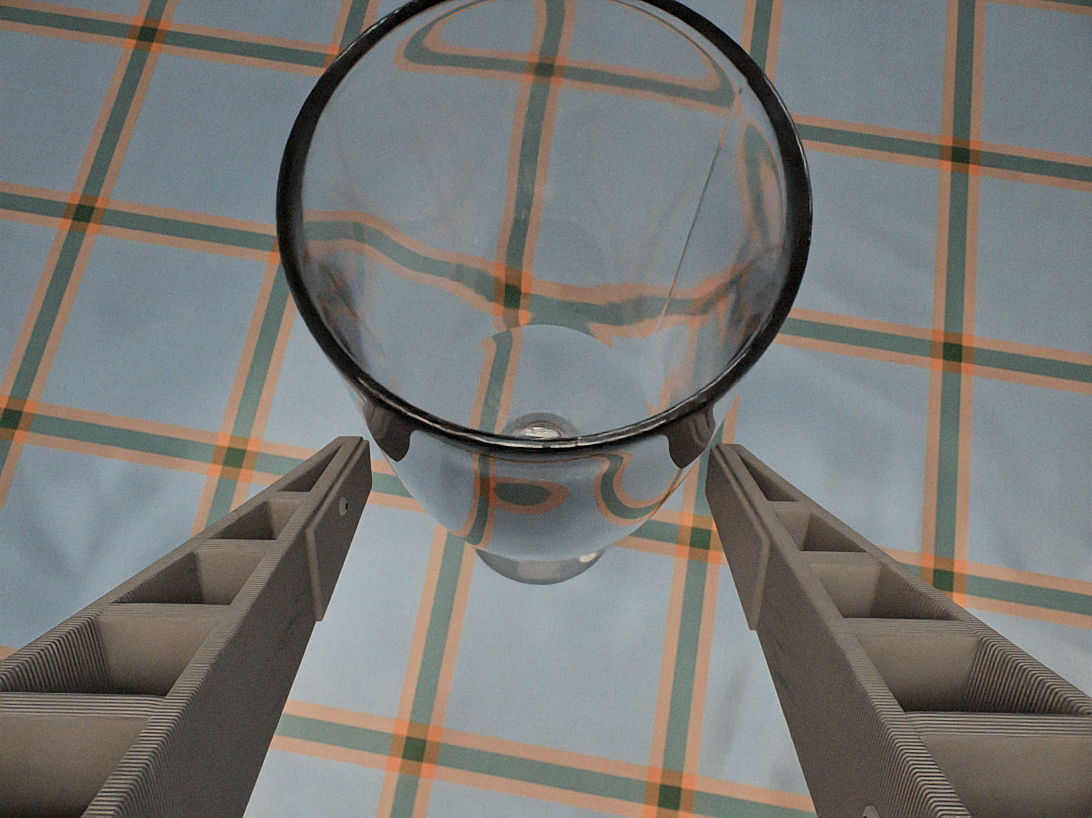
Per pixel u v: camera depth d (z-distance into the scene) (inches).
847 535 3.71
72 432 11.46
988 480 11.25
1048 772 2.50
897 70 13.01
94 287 12.04
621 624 10.75
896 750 2.39
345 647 10.68
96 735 2.48
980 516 11.12
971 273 12.08
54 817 2.63
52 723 2.46
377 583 10.90
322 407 11.55
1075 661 10.62
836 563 3.47
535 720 10.44
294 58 13.09
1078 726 2.49
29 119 12.80
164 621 2.97
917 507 11.16
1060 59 13.06
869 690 2.62
